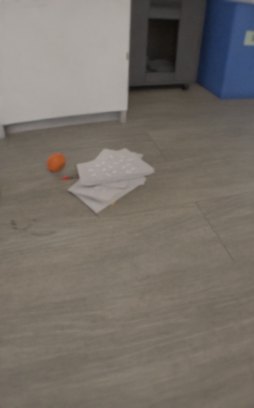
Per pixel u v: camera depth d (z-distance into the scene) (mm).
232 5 969
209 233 599
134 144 878
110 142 885
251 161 827
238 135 956
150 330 434
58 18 703
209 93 1281
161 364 391
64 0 676
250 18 992
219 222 625
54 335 422
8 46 713
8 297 470
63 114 894
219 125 1010
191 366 388
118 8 724
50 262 533
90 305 467
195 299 478
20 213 633
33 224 608
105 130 948
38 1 660
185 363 392
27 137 908
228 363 389
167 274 518
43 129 952
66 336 422
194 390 360
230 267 530
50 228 601
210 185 728
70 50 770
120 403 347
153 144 882
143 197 685
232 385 363
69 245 567
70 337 421
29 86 805
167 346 413
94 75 838
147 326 439
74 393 355
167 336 426
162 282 505
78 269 523
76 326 436
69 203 663
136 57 1097
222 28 1070
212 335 425
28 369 377
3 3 639
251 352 400
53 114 885
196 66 1193
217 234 597
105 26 750
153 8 983
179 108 1116
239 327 434
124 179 667
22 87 801
